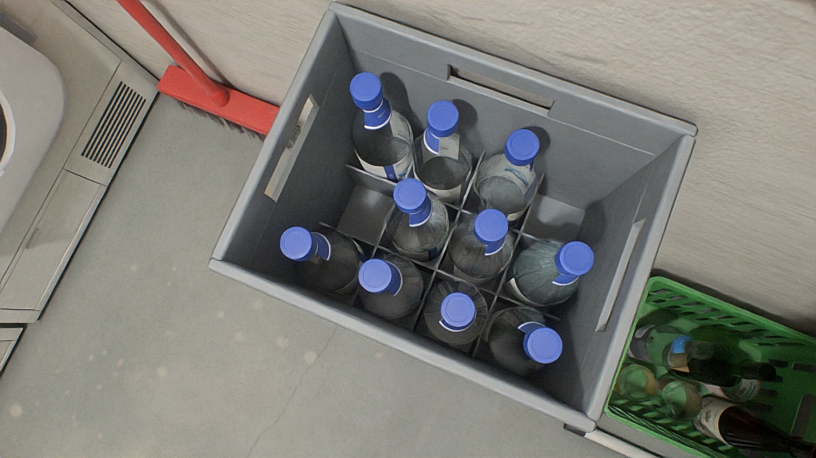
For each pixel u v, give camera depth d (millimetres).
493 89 581
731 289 930
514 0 420
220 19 722
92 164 1150
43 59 895
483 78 567
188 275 1189
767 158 484
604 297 515
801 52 347
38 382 1169
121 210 1227
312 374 1132
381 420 1106
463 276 681
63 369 1170
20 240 1046
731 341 1083
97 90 1080
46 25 918
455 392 1106
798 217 569
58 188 1089
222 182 1223
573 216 792
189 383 1146
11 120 882
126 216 1224
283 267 645
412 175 758
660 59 414
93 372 1165
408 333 613
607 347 438
